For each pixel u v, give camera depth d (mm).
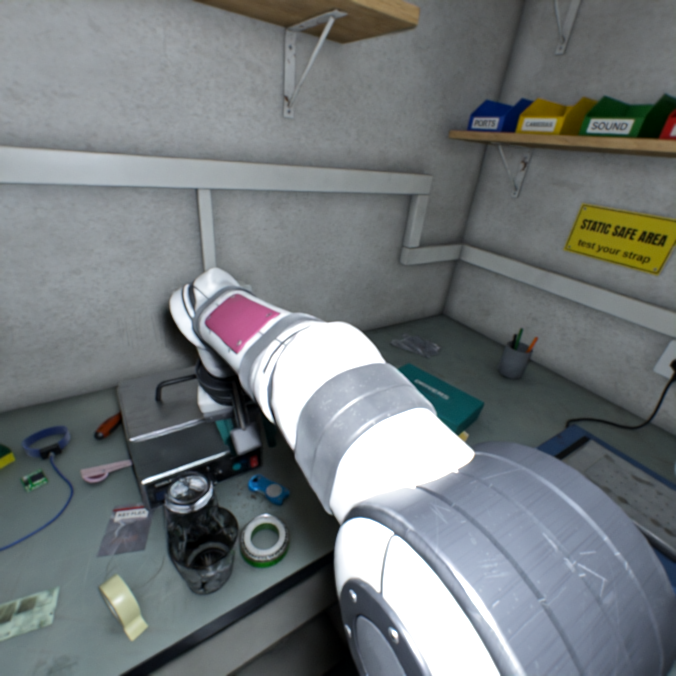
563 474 96
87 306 701
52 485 575
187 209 719
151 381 581
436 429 116
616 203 854
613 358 924
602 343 938
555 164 945
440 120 953
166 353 834
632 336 881
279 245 865
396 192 943
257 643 707
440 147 994
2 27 490
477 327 1248
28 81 525
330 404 122
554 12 881
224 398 362
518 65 972
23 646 399
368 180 880
